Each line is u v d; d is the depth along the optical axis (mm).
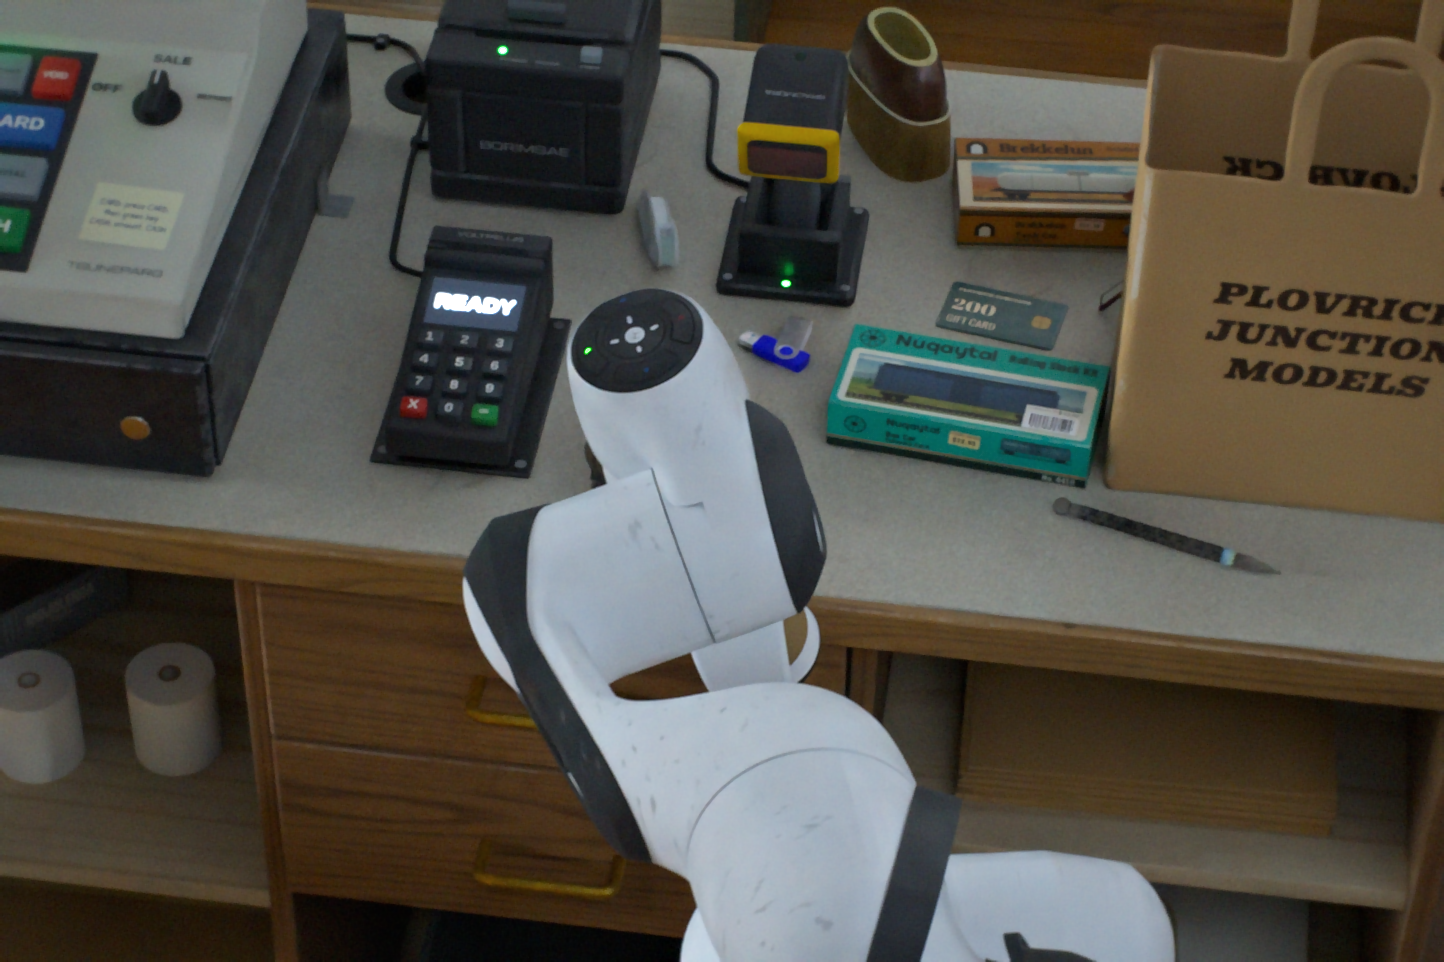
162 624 2737
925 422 2272
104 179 2261
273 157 2366
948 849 1444
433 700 2320
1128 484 2273
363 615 2274
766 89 2320
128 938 2786
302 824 2426
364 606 2268
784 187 2397
